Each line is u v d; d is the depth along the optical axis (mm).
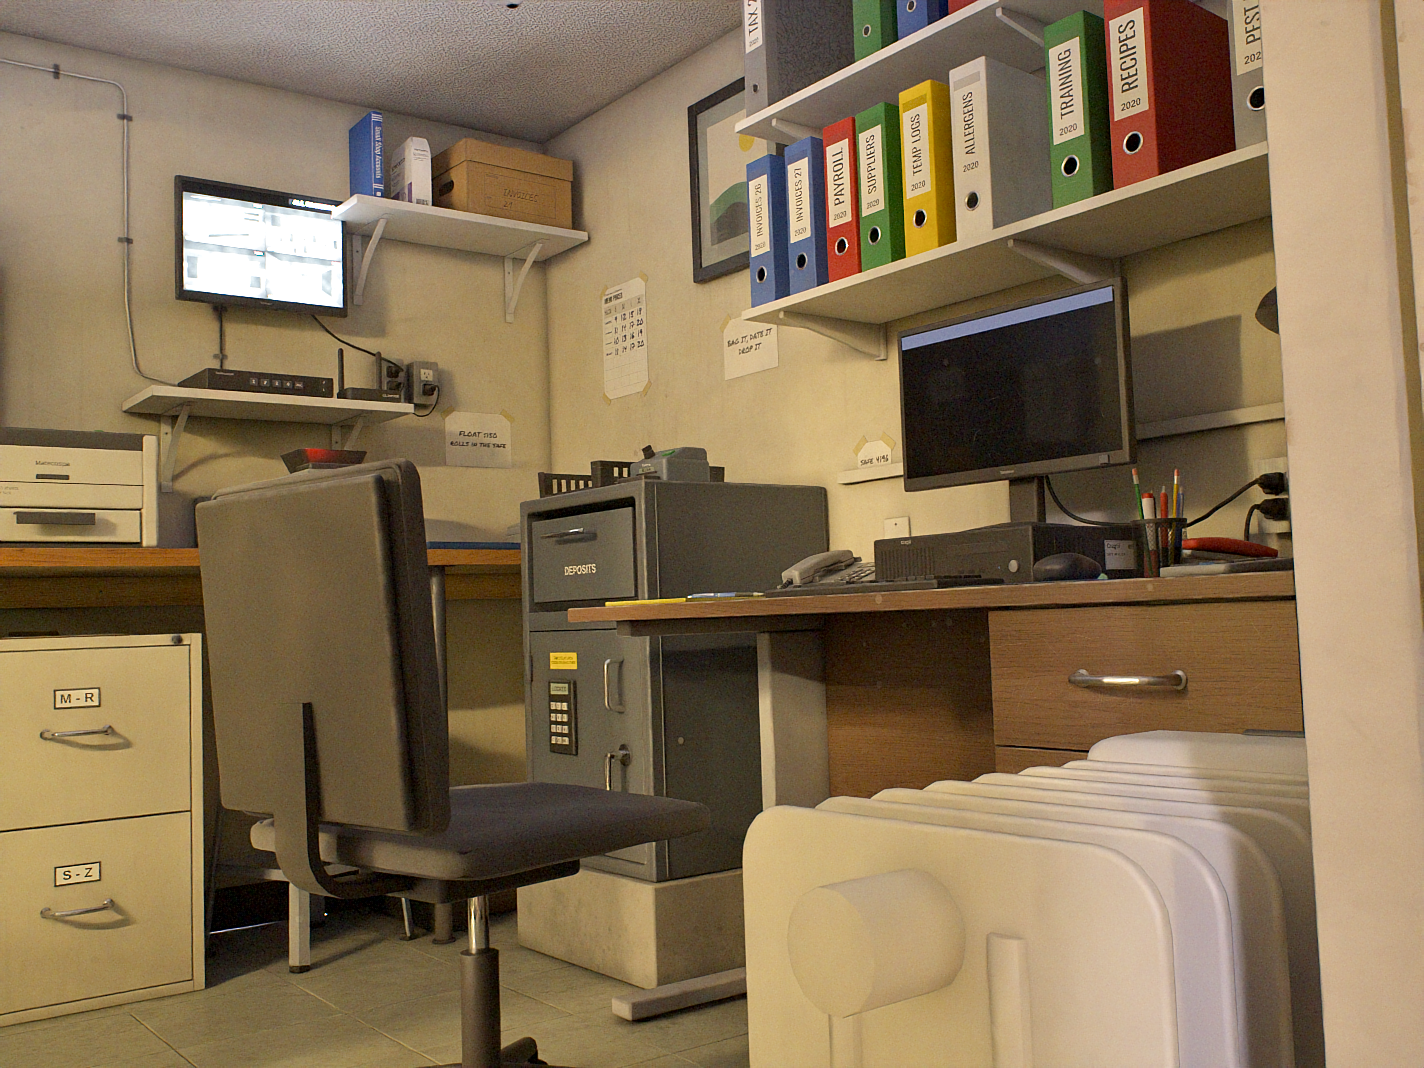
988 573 2078
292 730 1620
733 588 2780
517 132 3869
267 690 1677
